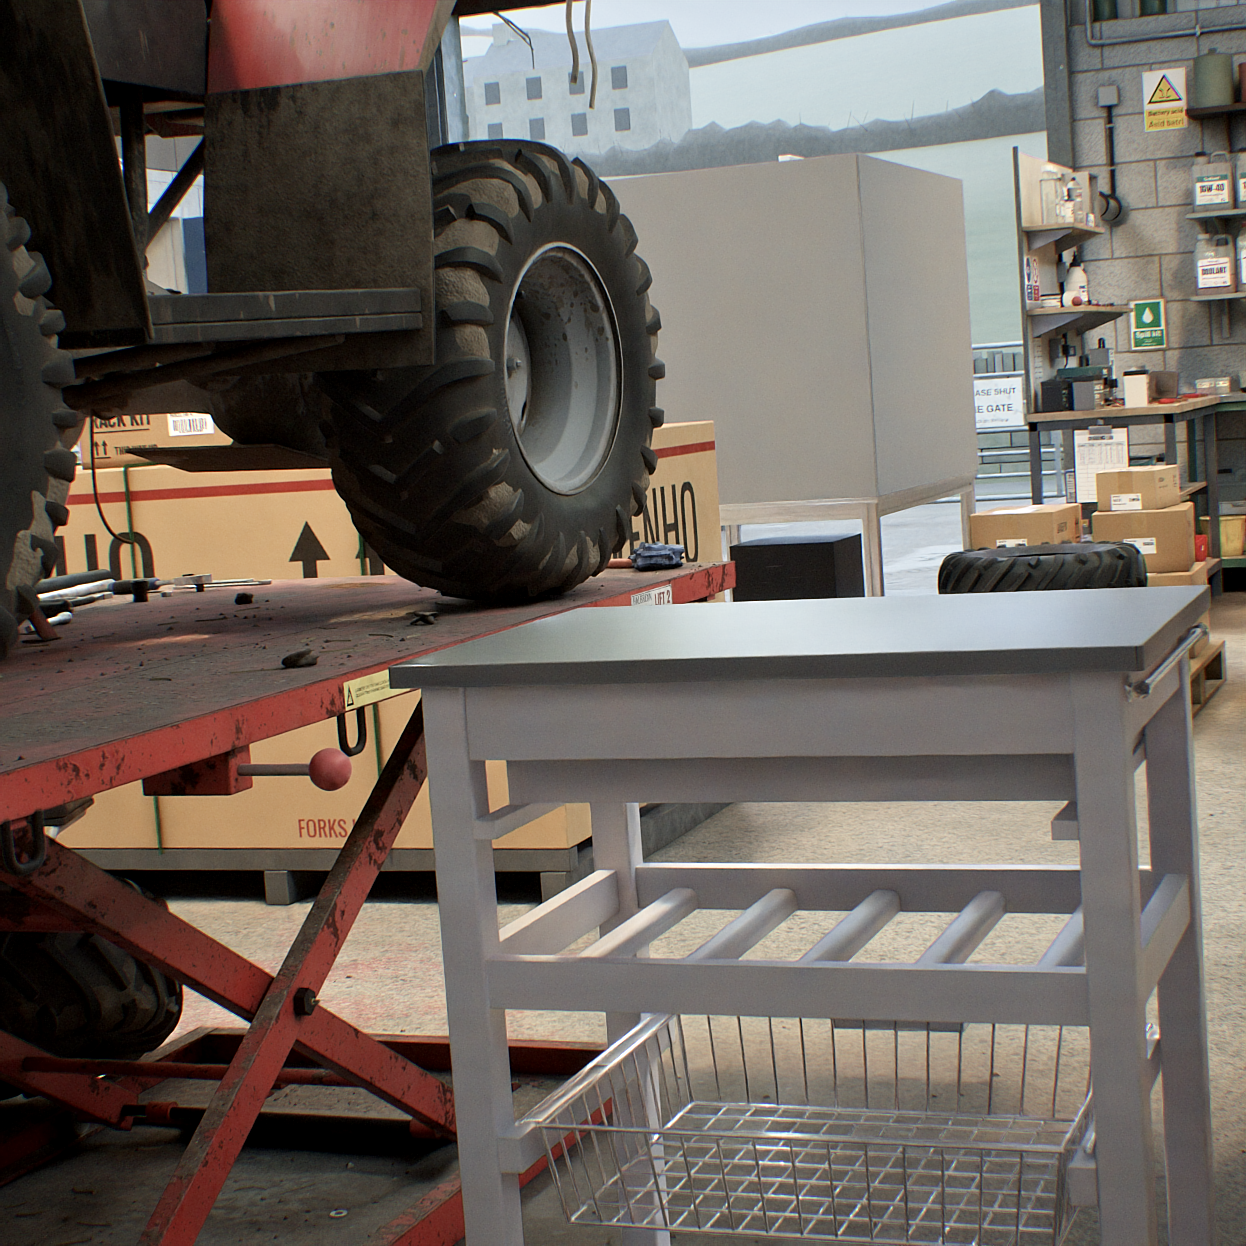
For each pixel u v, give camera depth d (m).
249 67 2.934
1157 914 1.918
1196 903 2.065
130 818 5.445
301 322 2.584
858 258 7.129
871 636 1.861
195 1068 3.300
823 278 7.176
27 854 2.413
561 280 3.207
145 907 2.610
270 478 5.212
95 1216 3.320
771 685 1.810
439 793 1.917
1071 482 9.531
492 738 1.900
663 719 1.845
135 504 5.338
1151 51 11.030
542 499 3.054
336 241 2.856
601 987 1.892
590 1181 1.946
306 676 2.473
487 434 2.930
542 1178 3.345
